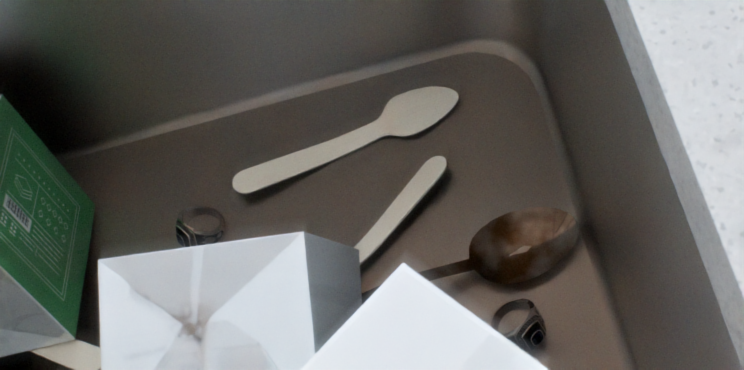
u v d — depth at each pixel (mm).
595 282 505
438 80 583
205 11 533
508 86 571
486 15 567
